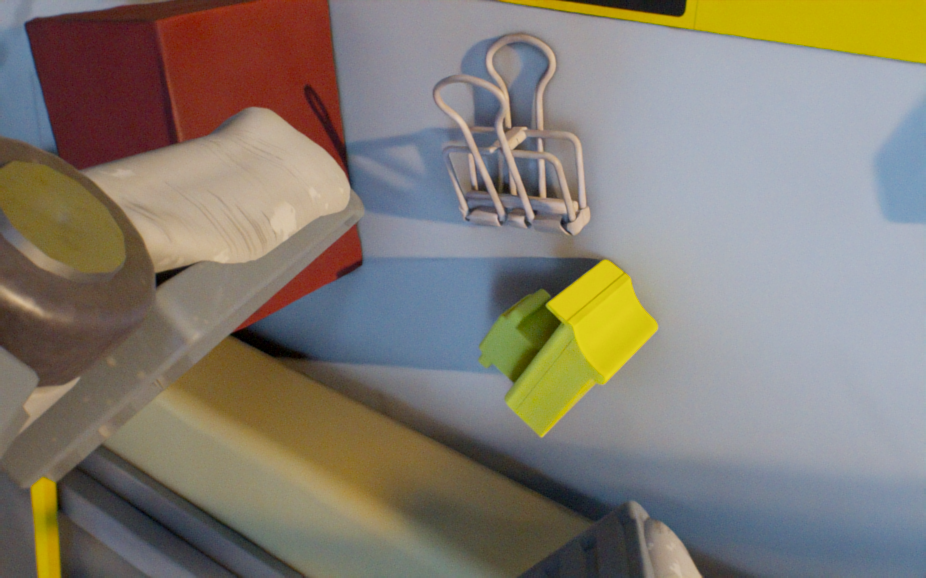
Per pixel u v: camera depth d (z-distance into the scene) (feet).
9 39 1.002
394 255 0.789
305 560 0.779
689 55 0.582
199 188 0.181
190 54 0.624
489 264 0.733
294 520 0.767
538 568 0.281
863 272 0.568
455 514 0.715
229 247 0.172
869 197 0.550
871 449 0.606
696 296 0.639
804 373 0.614
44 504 0.889
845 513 0.633
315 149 0.244
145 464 0.877
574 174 0.660
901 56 0.512
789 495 0.653
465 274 0.751
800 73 0.548
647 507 0.730
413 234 0.768
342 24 0.732
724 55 0.569
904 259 0.552
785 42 0.544
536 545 0.694
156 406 0.828
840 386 0.603
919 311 0.557
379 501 0.721
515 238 0.710
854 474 0.619
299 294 0.744
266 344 0.935
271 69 0.688
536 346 0.647
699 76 0.583
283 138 0.233
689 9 0.570
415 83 0.712
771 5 0.542
